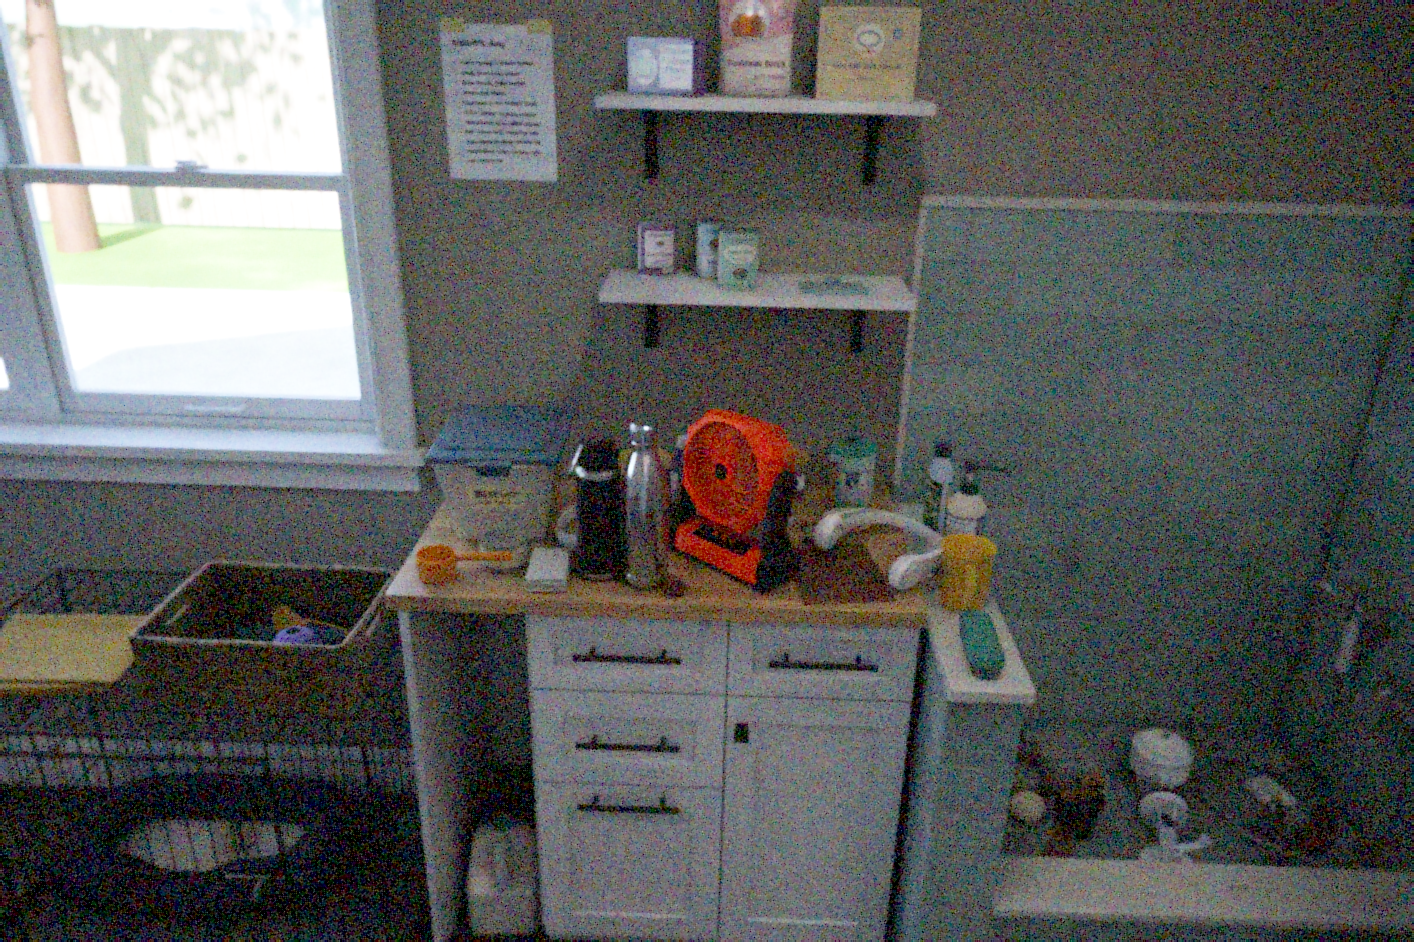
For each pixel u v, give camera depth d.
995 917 1.833
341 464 2.280
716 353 2.170
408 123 2.009
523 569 1.884
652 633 1.835
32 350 2.303
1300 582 2.327
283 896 2.236
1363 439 2.182
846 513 1.963
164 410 2.357
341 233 2.188
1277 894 1.852
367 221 2.072
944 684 1.682
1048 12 1.899
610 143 2.012
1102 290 2.085
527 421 2.042
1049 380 2.161
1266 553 2.303
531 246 2.095
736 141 2.004
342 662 1.837
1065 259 2.063
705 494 1.880
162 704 1.897
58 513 2.365
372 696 2.535
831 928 2.092
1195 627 2.380
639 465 1.735
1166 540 2.296
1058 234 2.044
